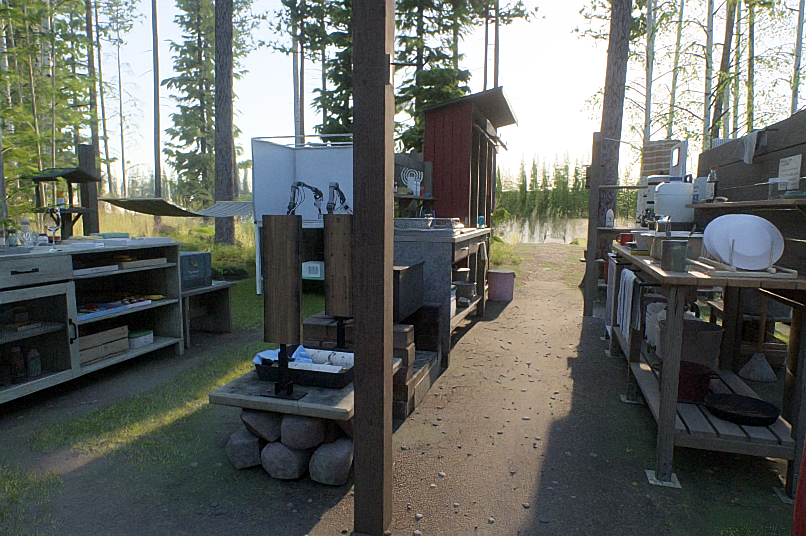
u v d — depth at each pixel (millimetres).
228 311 4338
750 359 3323
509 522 1742
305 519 1750
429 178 5074
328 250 2441
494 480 2014
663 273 1982
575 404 2813
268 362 2239
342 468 1931
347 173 6777
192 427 2477
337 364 2300
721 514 1798
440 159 5173
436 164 5190
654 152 4963
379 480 1638
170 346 3895
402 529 1701
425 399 2870
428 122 5164
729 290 2666
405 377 2556
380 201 1531
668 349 1948
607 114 6643
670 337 1941
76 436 2369
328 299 2475
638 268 2716
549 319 5016
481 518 1764
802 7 9259
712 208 3006
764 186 2345
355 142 1532
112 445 2255
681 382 2240
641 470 2101
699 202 3039
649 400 2263
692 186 3303
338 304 2463
